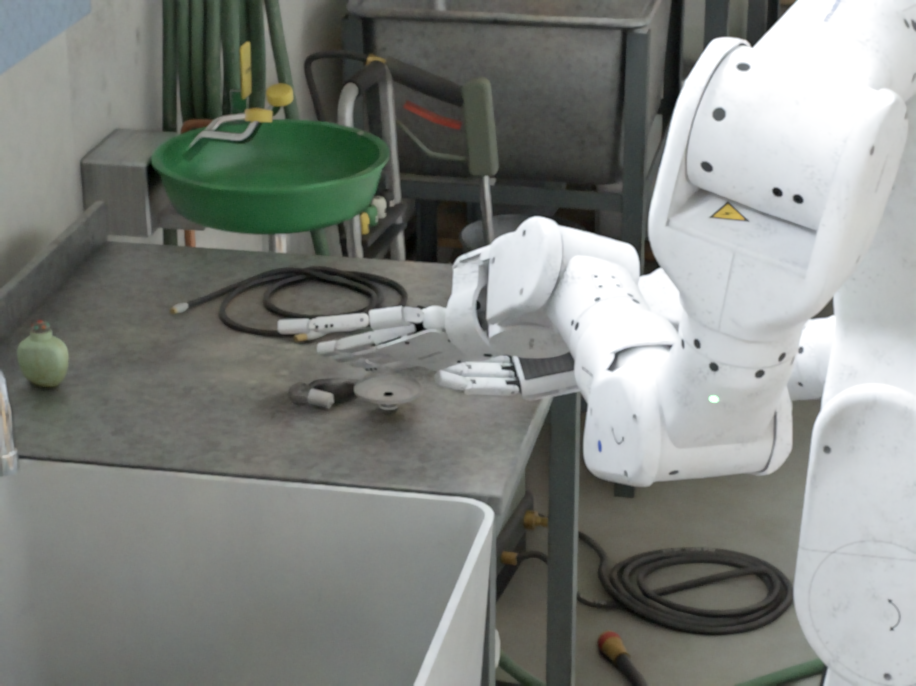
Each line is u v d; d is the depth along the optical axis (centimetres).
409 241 470.1
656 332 180.9
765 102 149.9
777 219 155.9
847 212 148.4
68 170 277.9
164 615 214.4
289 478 209.1
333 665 212.5
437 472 209.9
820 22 155.2
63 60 273.5
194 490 209.4
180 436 217.4
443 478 208.7
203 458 212.8
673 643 353.3
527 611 362.9
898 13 156.4
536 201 383.8
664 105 434.0
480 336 202.6
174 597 213.5
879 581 175.1
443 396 226.3
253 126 277.4
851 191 147.7
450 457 212.9
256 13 318.0
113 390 227.8
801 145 148.6
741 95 150.5
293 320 207.4
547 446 421.2
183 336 241.2
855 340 174.5
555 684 276.3
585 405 396.3
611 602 362.8
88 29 282.3
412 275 258.3
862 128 147.3
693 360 159.4
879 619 176.3
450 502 204.6
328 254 324.9
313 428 219.1
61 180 275.8
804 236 154.4
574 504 266.6
